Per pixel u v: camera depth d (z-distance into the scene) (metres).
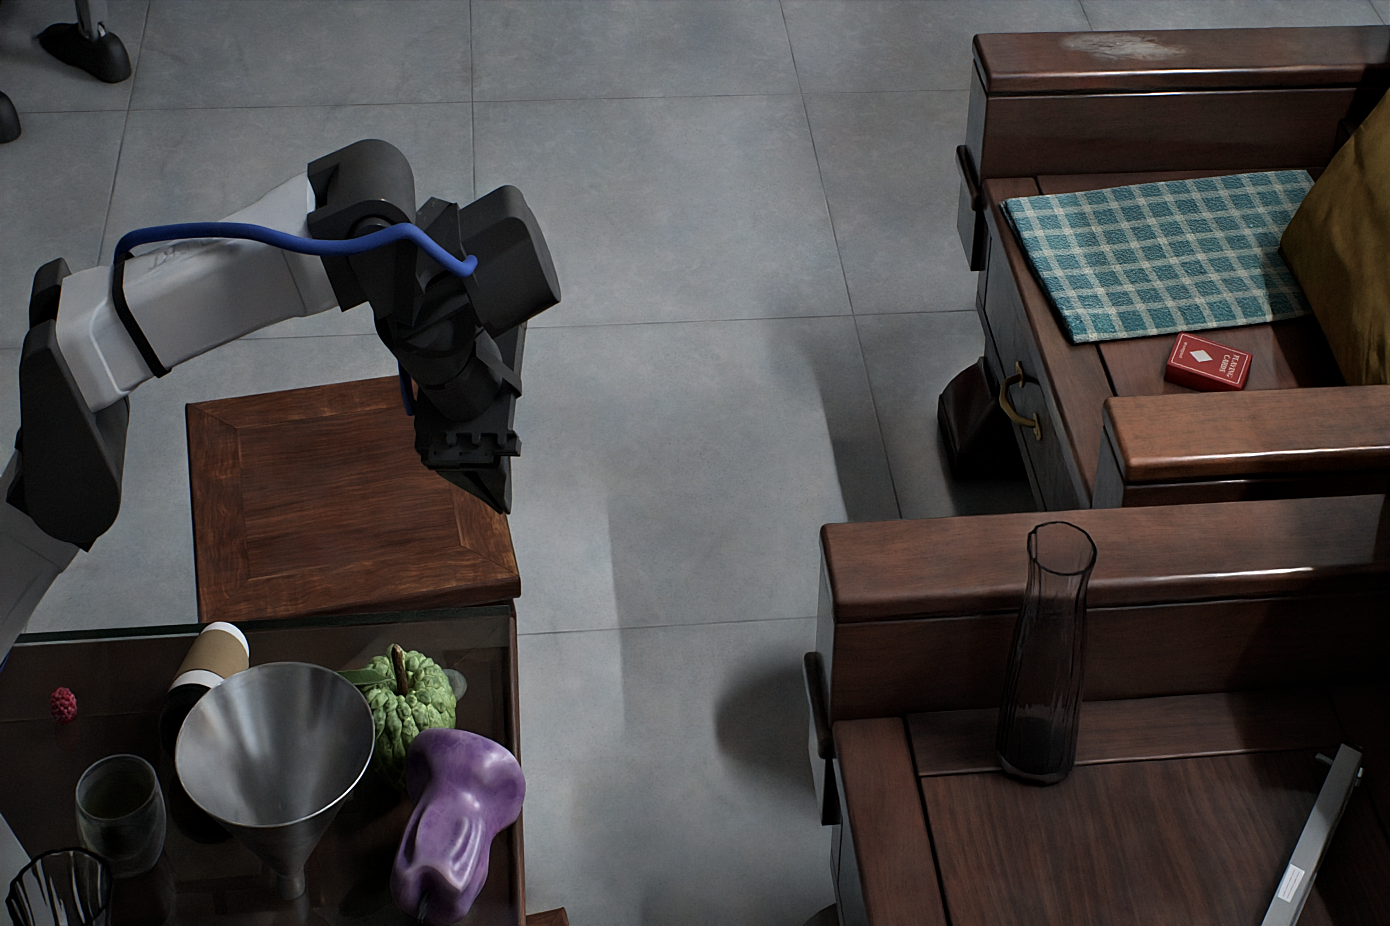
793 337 3.242
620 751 2.610
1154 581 2.047
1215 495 2.214
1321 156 2.856
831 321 3.277
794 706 2.682
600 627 2.765
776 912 2.444
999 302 2.751
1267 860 1.973
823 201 3.518
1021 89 2.738
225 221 1.386
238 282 1.368
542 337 3.207
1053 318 2.573
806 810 2.558
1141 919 1.914
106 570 2.790
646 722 2.648
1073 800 2.013
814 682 2.135
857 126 3.694
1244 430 2.219
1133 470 2.178
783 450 3.046
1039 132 2.777
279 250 1.356
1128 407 2.237
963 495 2.996
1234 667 2.119
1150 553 2.071
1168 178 2.816
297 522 2.232
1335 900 1.943
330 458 2.309
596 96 3.718
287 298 1.376
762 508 2.952
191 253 1.368
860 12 3.989
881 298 3.329
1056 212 2.721
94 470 1.392
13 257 3.279
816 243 3.428
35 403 1.359
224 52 3.755
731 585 2.836
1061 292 2.593
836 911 2.330
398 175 1.381
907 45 3.909
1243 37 2.829
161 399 3.050
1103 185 2.795
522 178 3.517
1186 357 2.495
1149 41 2.807
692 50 3.852
